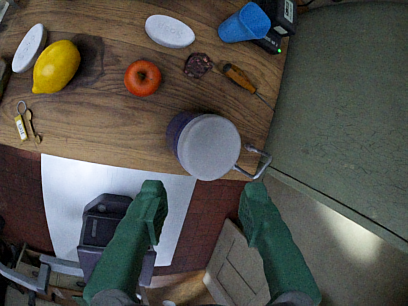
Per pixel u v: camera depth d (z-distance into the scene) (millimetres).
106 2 200
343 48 250
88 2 183
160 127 319
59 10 161
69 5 167
